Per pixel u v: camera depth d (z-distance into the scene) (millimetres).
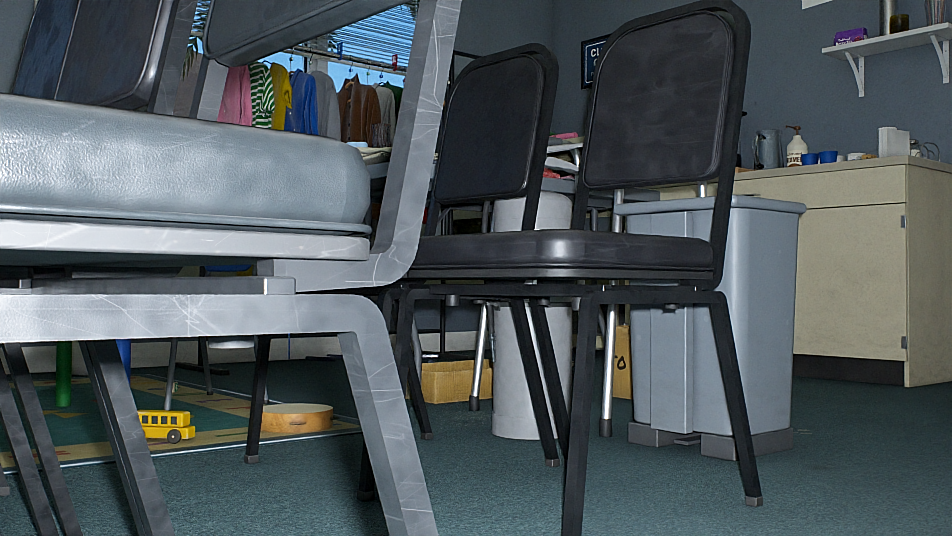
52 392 3032
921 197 3545
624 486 1692
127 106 993
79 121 407
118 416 805
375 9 635
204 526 1390
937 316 3623
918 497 1621
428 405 2820
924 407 2864
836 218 3666
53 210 394
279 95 3952
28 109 394
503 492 1635
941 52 3882
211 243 444
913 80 4036
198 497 1579
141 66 936
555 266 1301
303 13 677
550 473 1805
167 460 1908
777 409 2045
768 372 2019
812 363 3816
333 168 491
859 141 4220
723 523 1431
